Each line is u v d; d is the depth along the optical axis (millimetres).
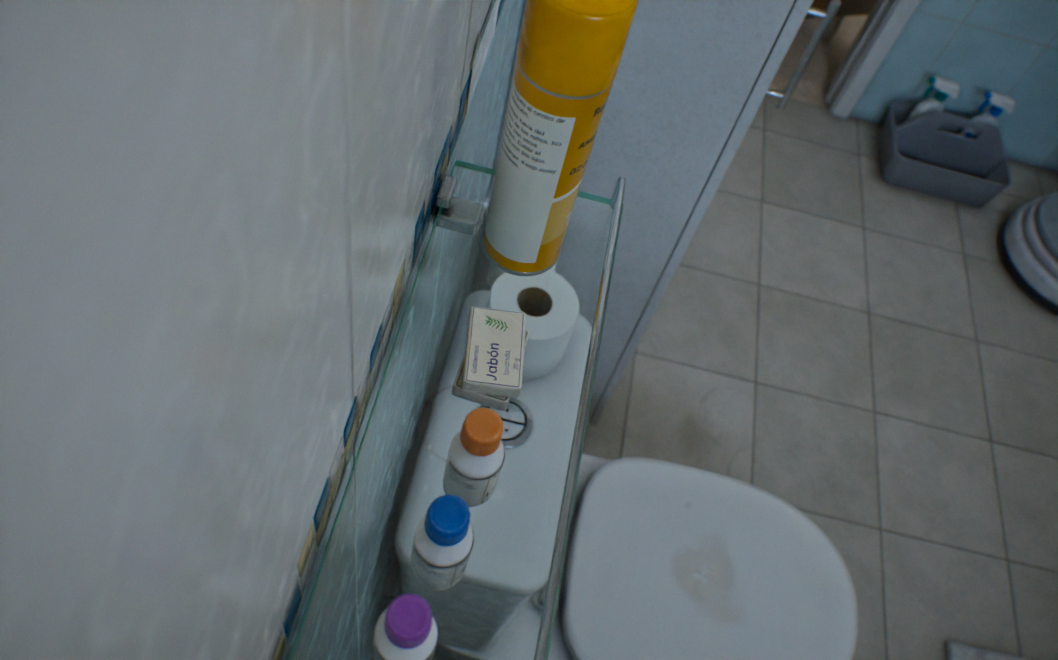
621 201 599
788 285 2239
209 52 164
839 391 2075
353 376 441
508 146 501
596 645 1200
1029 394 2166
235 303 218
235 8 171
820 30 1017
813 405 2040
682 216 1262
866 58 2480
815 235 2357
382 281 458
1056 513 1980
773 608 1267
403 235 494
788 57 2793
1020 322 2300
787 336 2144
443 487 483
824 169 2515
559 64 434
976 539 1908
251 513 291
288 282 265
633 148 1172
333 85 260
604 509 1314
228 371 227
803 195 2438
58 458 143
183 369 193
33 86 111
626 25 425
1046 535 1942
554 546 454
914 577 1832
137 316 161
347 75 275
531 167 498
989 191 2461
